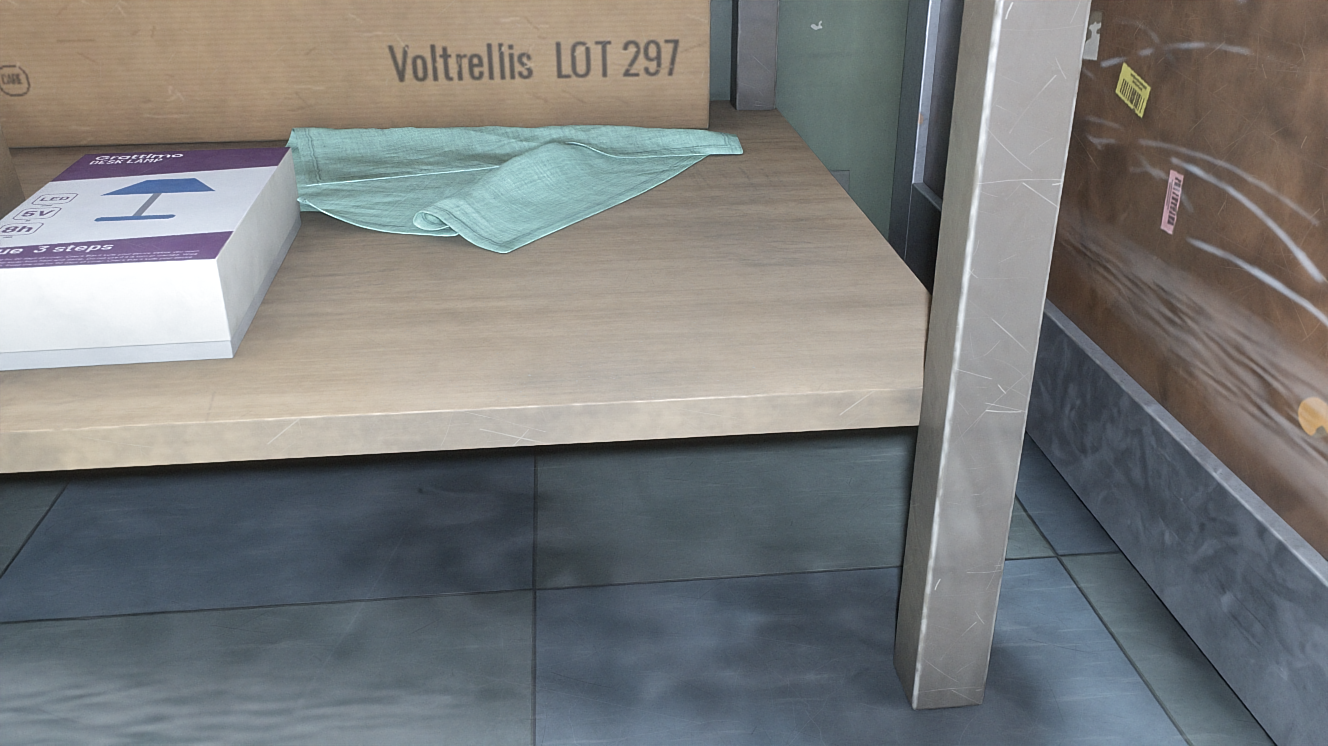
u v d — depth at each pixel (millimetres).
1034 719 540
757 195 763
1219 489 542
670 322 569
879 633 598
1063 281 723
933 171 964
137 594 630
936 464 489
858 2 1004
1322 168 473
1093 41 668
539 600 624
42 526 692
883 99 1045
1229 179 539
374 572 648
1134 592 629
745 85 981
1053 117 420
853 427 509
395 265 644
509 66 889
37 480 740
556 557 661
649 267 640
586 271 634
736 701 552
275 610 617
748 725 537
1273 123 504
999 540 504
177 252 517
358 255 659
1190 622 574
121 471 750
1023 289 450
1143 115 615
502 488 730
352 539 678
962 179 441
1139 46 616
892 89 1041
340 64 875
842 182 1074
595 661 578
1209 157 555
